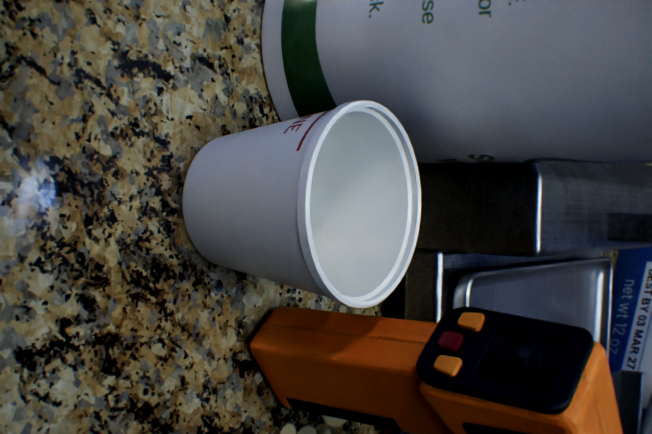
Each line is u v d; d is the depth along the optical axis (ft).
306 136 0.932
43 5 0.879
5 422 0.857
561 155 1.033
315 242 1.129
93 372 0.953
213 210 1.009
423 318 1.376
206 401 1.105
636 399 2.045
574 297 1.843
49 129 0.894
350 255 1.094
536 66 0.934
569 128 0.967
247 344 1.168
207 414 1.107
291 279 0.976
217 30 1.098
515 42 0.939
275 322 1.162
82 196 0.934
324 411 1.161
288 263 0.948
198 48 1.071
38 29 0.875
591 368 0.918
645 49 0.852
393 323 1.065
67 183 0.917
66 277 0.920
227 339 1.135
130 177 0.990
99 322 0.959
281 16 1.141
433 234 1.365
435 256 1.364
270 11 1.155
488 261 1.500
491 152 1.080
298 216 0.898
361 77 1.080
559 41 0.907
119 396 0.985
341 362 1.057
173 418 1.057
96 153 0.948
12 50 0.851
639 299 2.369
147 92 1.006
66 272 0.920
